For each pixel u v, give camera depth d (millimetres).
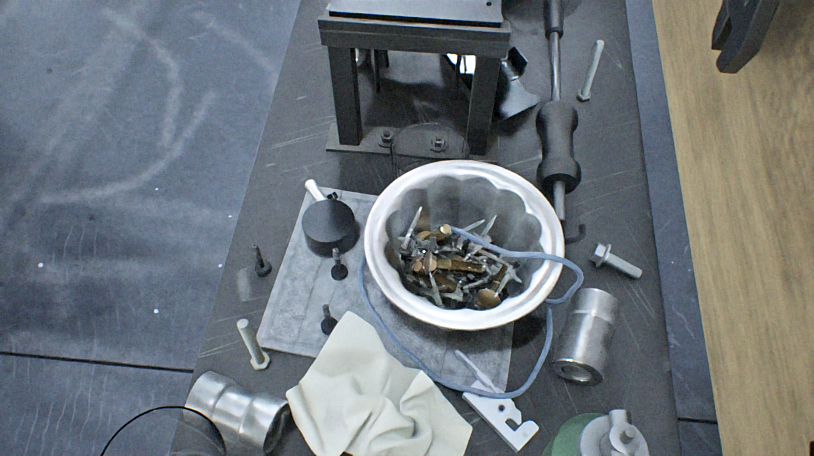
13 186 1763
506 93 801
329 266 684
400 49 639
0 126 1878
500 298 629
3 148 1834
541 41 877
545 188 724
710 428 1419
